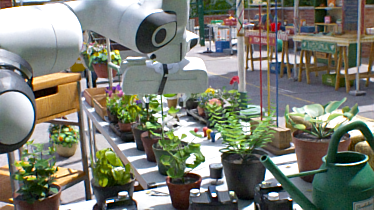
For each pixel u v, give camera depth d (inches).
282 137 73.40
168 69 42.19
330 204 45.77
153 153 72.23
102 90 128.01
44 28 27.35
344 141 59.35
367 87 270.96
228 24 470.02
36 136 199.93
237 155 60.12
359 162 45.87
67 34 28.58
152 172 68.62
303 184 61.36
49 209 50.96
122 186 52.90
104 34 37.74
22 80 24.78
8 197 85.32
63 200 130.78
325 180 46.02
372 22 390.17
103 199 53.28
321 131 61.53
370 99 239.10
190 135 87.10
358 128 47.29
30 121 24.47
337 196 45.37
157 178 66.12
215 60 436.78
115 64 155.68
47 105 86.82
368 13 393.20
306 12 475.50
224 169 58.06
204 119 91.06
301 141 60.33
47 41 27.39
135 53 267.46
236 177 56.65
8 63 24.91
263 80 312.87
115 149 84.49
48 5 29.71
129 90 42.76
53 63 28.37
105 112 101.18
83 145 96.24
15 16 26.57
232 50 482.44
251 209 54.74
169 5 36.79
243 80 210.69
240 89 211.62
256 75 335.61
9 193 87.20
